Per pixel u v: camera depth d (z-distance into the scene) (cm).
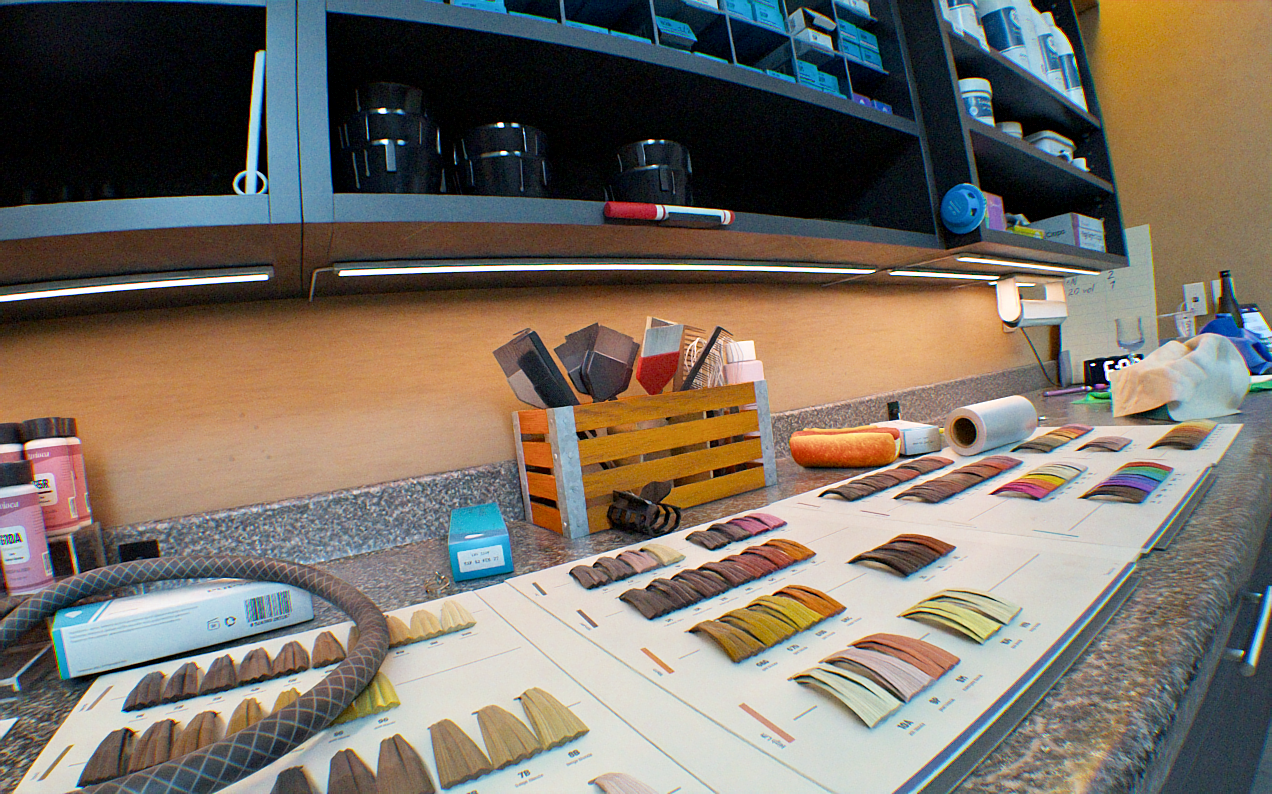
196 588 35.7
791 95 61.4
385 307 62.2
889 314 109.4
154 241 33.4
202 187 51.6
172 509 50.4
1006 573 30.3
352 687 23.2
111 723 23.2
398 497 59.9
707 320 85.5
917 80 75.8
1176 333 172.1
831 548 40.5
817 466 75.7
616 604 35.5
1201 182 157.1
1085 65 110.3
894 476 57.8
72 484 39.8
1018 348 140.4
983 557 33.4
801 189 95.3
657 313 80.9
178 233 33.1
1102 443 56.7
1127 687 18.0
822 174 89.4
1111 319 135.5
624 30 62.7
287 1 35.3
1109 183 110.0
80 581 31.1
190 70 39.2
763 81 59.2
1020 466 56.1
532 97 55.5
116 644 29.2
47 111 37.8
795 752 18.5
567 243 52.7
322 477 58.2
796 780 17.2
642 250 59.3
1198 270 162.9
